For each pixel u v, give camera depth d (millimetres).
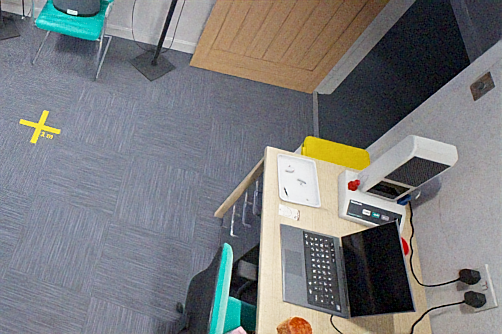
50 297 2272
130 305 2248
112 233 2478
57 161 2762
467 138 1596
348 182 1758
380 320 1509
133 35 3259
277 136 2872
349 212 1706
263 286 1578
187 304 1664
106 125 2929
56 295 2278
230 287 2300
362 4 2461
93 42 3404
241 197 2238
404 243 1579
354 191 1734
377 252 1494
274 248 1661
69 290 2293
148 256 2399
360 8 2483
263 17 2732
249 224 2009
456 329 1414
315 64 2880
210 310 1303
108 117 2968
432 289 1555
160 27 3249
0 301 2261
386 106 3019
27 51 3347
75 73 3210
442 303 1496
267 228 1709
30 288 2300
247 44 2932
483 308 1333
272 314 1521
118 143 2842
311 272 1591
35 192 2633
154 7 3125
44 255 2404
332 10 2547
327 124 2929
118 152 2801
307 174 1848
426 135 1814
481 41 3234
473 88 1630
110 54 3325
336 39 2686
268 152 1917
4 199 2606
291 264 1608
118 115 2978
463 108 1656
